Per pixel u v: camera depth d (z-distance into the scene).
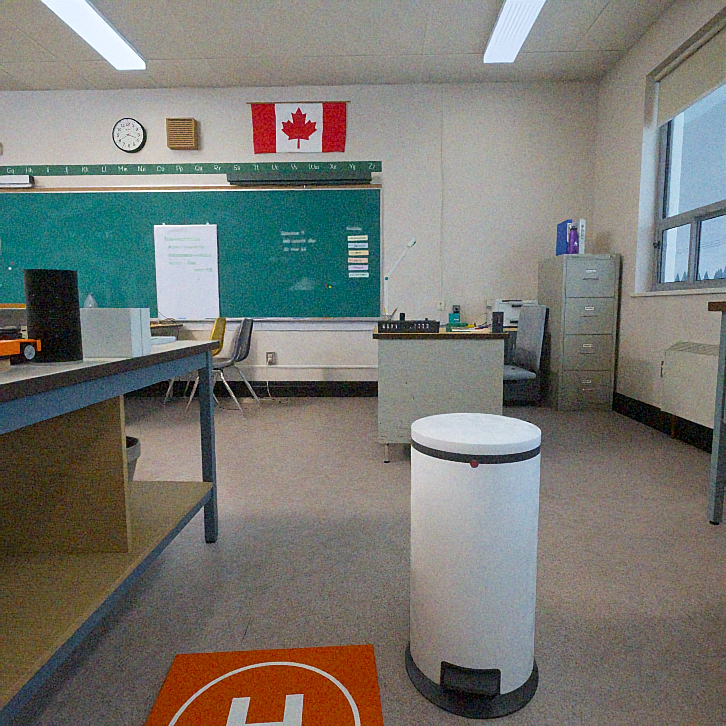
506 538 1.075
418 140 4.679
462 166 4.691
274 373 4.957
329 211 4.762
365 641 1.318
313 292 4.848
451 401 2.770
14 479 1.294
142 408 4.417
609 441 3.280
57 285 1.035
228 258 4.839
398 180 4.723
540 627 1.373
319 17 3.567
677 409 3.168
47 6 3.429
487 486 1.057
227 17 3.563
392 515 2.119
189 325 4.919
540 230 4.730
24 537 1.310
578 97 4.594
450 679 1.088
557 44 3.946
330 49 4.011
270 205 4.773
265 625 1.386
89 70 4.350
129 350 1.208
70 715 1.081
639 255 3.903
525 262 4.766
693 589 1.556
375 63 4.240
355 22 3.633
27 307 1.036
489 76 4.487
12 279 4.928
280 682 1.161
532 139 4.646
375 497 2.321
